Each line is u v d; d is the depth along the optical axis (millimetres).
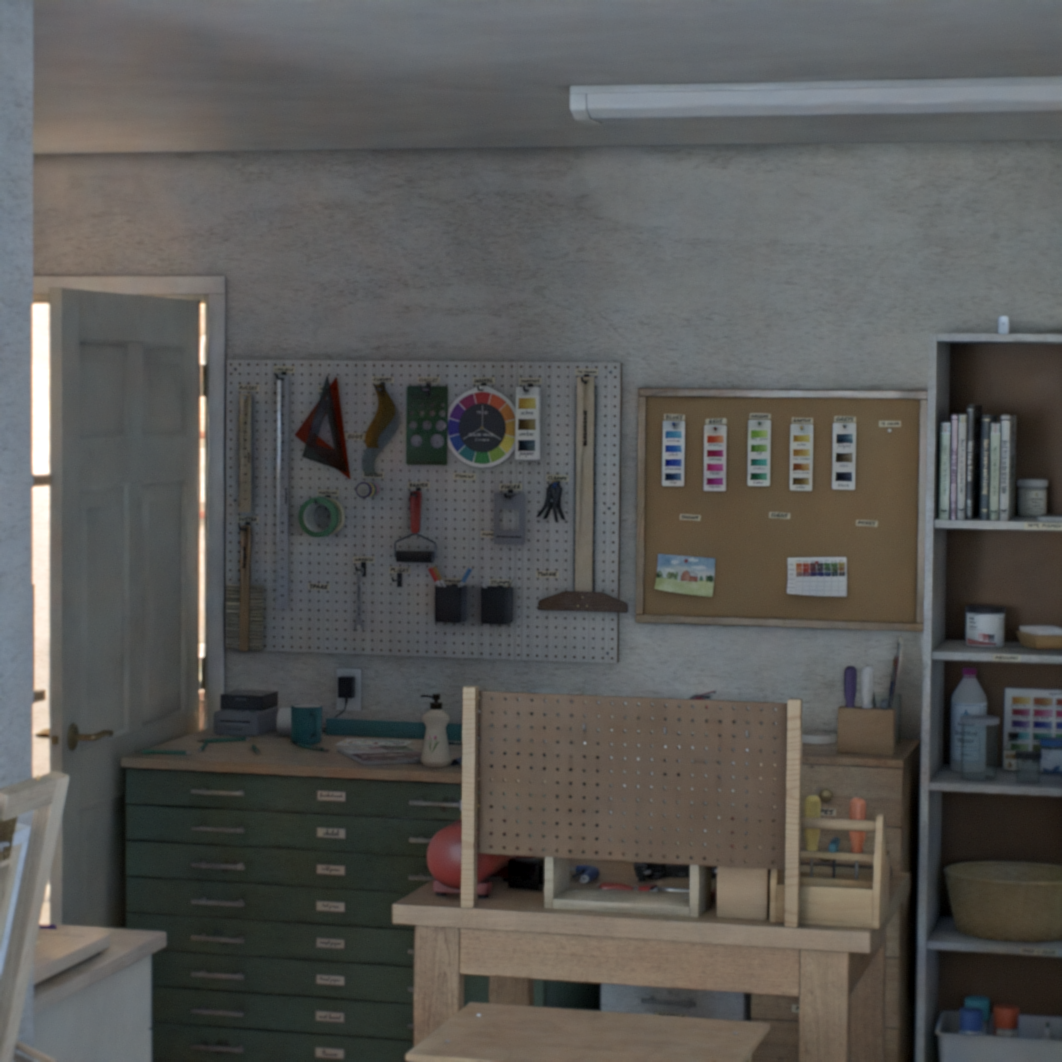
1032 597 6746
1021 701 6759
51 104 6042
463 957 5008
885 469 6818
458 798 6396
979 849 6811
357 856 6467
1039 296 6713
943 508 6494
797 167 6849
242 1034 6566
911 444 6798
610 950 4936
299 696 7261
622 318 6984
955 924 6645
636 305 6973
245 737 6912
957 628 6797
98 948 4717
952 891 6611
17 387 4171
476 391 7055
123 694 6791
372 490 7084
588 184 6988
